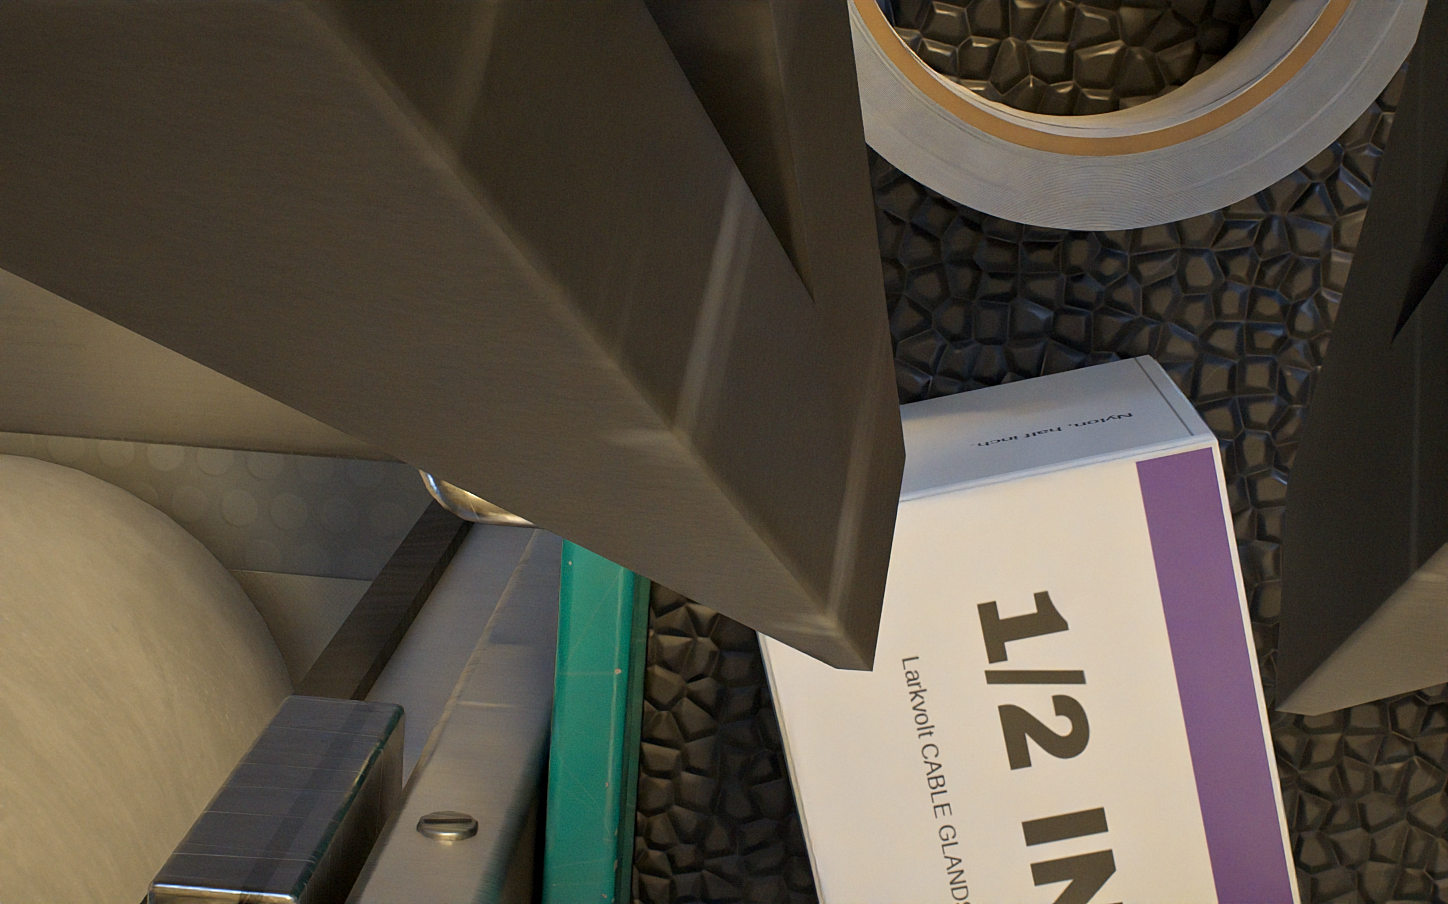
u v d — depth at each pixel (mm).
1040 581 347
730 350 68
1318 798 426
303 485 1447
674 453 65
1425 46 76
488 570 771
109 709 1109
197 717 1190
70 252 55
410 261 53
